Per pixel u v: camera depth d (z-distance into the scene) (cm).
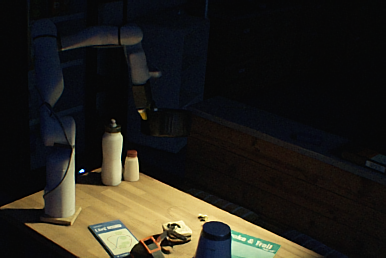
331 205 252.2
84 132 391.3
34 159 386.1
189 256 194.9
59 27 375.6
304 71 605.1
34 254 322.9
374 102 581.4
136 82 231.0
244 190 280.0
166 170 420.6
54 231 202.5
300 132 258.8
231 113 280.2
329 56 635.5
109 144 224.6
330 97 583.7
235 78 522.5
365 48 699.0
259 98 565.2
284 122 275.0
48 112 196.3
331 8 602.5
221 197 290.4
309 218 261.5
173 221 213.1
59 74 204.7
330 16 606.7
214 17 495.7
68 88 388.1
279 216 271.6
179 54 406.1
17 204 216.3
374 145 252.8
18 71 329.8
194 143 290.8
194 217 216.5
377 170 235.2
